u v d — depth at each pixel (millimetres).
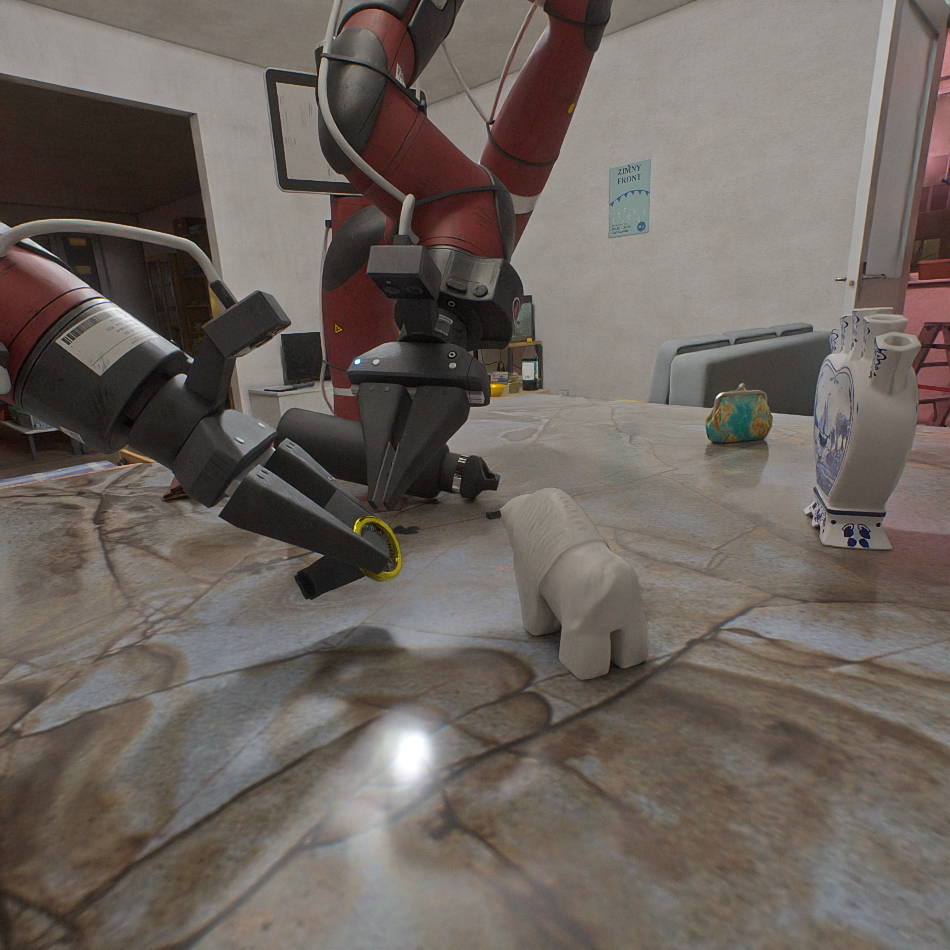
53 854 264
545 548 388
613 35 3855
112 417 356
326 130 504
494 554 557
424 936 222
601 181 4112
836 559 519
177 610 476
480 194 548
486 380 483
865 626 414
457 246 523
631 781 288
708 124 3582
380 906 233
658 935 219
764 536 574
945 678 357
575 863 247
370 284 959
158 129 5423
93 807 288
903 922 222
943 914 225
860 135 3111
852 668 368
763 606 445
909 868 242
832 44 3115
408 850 256
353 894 239
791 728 319
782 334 2922
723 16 3419
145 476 892
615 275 4187
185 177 7247
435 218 536
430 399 474
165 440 374
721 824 263
